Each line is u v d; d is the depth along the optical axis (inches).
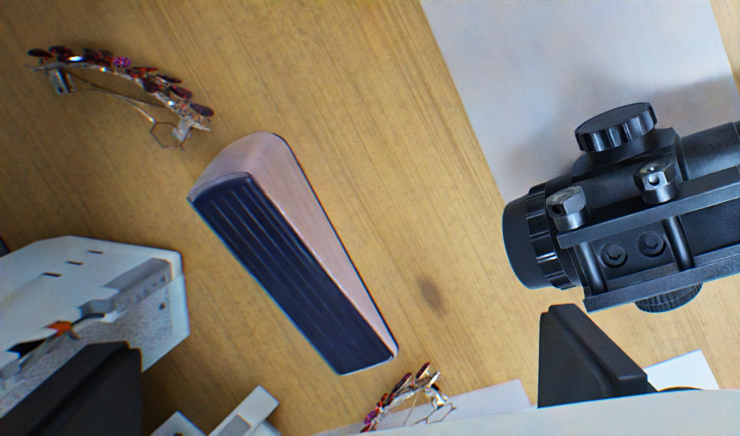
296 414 12.46
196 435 12.68
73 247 11.37
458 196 10.79
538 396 5.04
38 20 10.74
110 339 10.57
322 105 10.60
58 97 11.10
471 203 10.80
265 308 11.85
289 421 12.53
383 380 12.01
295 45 10.37
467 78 10.21
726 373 11.18
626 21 9.69
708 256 7.66
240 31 10.40
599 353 4.02
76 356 3.71
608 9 9.67
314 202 10.90
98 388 3.42
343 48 10.29
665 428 2.19
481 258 11.07
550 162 10.45
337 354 11.45
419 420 11.68
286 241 10.28
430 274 11.27
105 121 11.13
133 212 11.58
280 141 10.67
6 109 11.28
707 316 10.91
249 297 11.82
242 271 11.68
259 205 9.97
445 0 9.90
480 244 11.00
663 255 7.75
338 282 10.77
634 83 9.94
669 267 7.75
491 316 11.37
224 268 11.70
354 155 10.79
